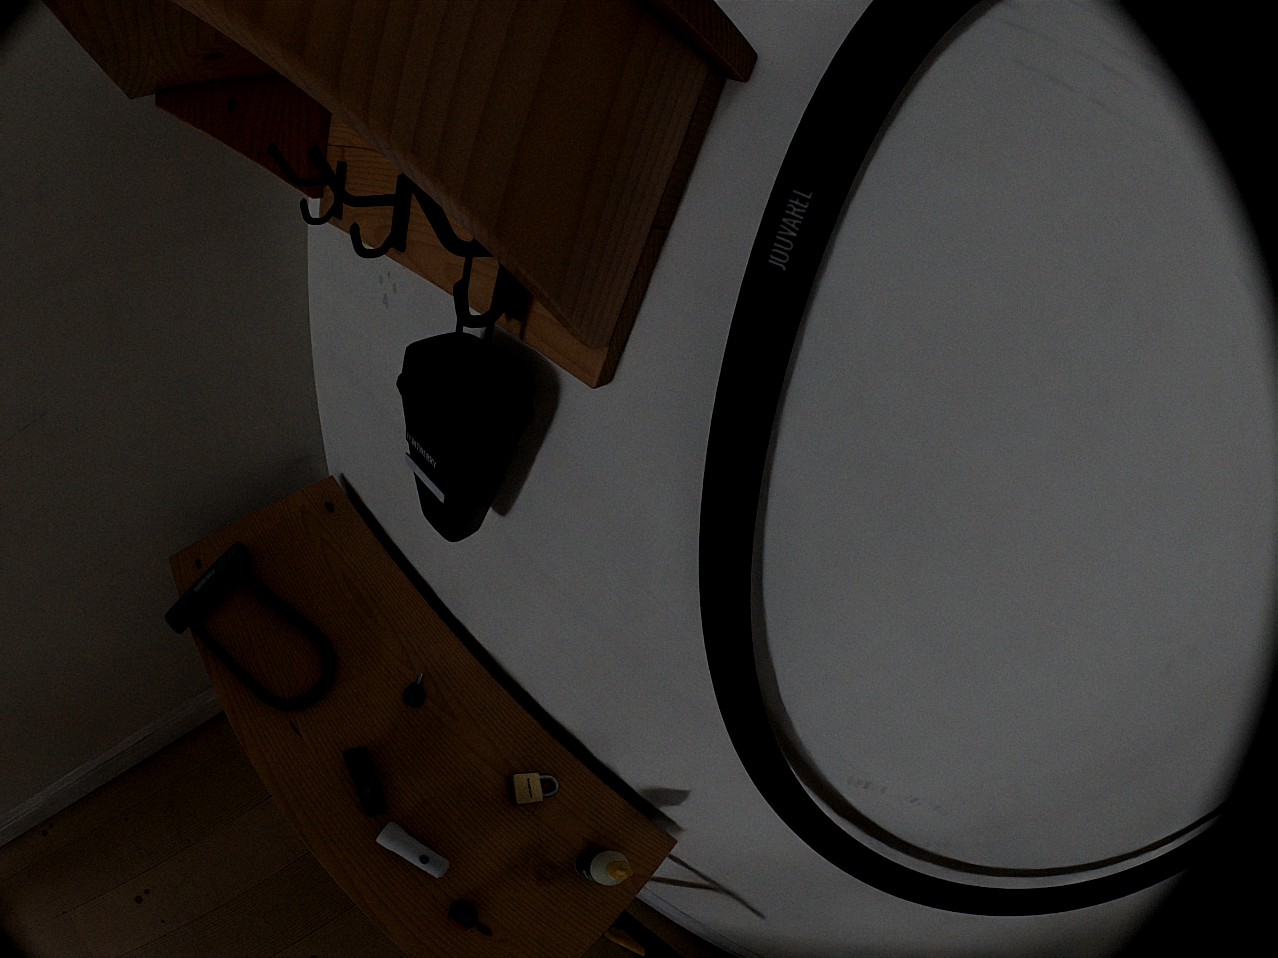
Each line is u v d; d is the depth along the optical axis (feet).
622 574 0.994
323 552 1.925
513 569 1.338
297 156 0.977
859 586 0.599
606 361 0.717
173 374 1.347
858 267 0.427
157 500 1.568
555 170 0.355
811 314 0.502
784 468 0.627
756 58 0.349
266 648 1.483
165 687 2.107
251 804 2.309
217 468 1.841
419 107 0.217
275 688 1.381
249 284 1.436
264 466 2.126
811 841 0.678
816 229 0.353
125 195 0.690
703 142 0.476
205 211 1.040
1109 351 0.198
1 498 0.645
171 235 0.977
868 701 0.648
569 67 0.265
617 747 1.431
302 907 1.806
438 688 1.649
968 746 0.490
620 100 0.331
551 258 0.447
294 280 1.618
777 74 0.350
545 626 1.360
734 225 0.515
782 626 0.740
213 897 1.446
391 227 0.944
